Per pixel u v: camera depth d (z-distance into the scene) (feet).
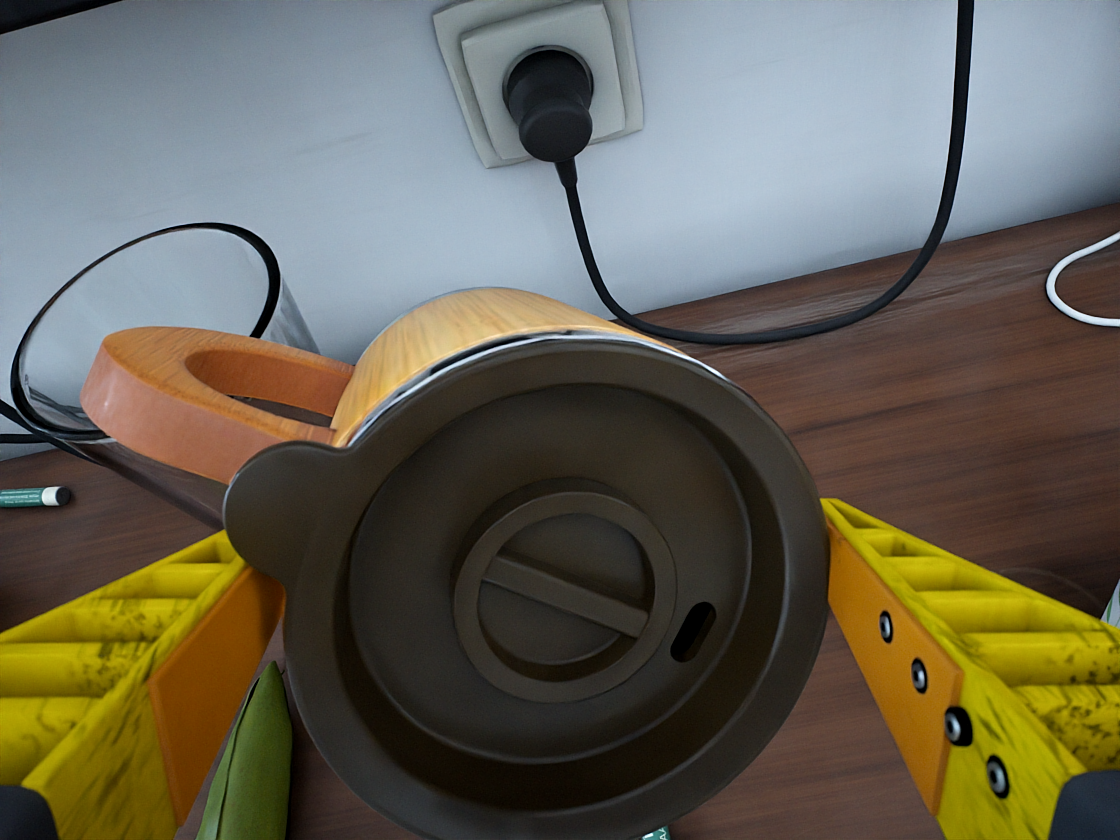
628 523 0.418
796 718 1.058
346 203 1.353
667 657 0.469
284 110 1.210
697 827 1.009
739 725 0.443
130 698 0.277
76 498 1.533
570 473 0.431
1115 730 0.275
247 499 0.354
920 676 0.316
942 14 1.217
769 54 1.234
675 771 0.444
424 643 0.435
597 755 0.470
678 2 1.153
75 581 1.421
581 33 1.124
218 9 1.085
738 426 0.401
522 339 0.378
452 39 1.137
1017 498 1.169
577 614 0.426
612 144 1.326
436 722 0.447
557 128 1.105
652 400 0.431
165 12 1.080
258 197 1.323
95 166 1.245
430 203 1.374
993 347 1.322
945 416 1.267
